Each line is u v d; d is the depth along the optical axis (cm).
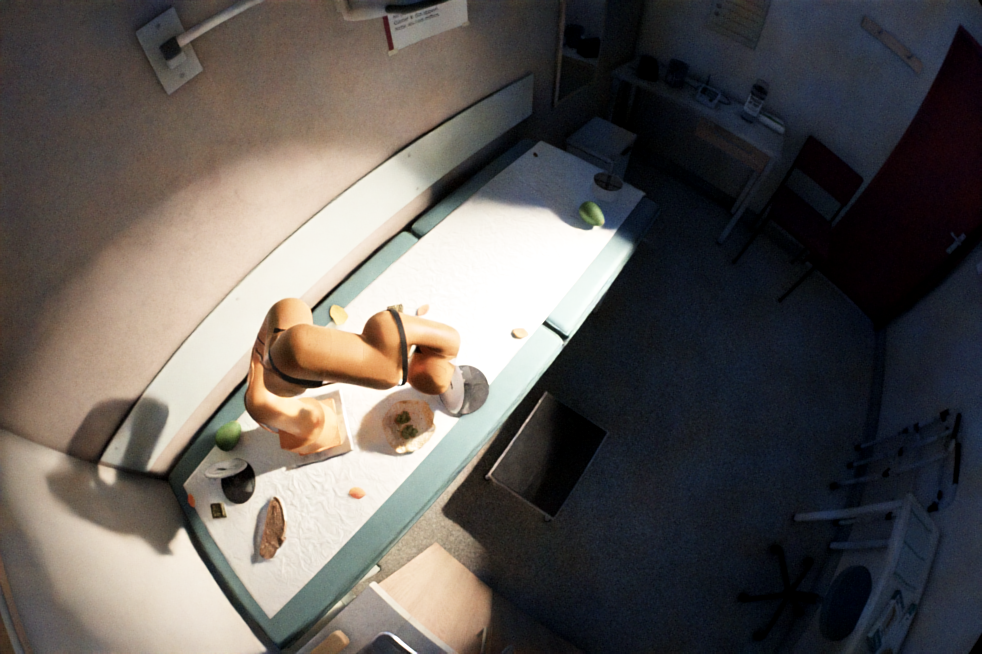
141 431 66.3
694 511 128.4
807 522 114.9
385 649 45.6
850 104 97.2
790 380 151.8
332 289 109.6
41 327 33.0
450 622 63.2
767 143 132.7
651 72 152.2
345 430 84.1
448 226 115.5
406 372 53.1
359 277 107.7
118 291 49.2
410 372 57.0
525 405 156.8
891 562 43.3
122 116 33.3
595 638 106.3
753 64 128.3
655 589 114.0
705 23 129.9
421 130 98.7
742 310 173.5
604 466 142.0
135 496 62.1
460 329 97.8
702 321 171.6
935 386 80.5
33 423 33.3
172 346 68.1
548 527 131.5
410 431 84.8
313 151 74.7
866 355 152.2
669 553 121.0
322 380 46.4
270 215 75.4
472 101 107.1
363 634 47.1
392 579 65.4
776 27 101.5
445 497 139.3
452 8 74.6
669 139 207.9
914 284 117.8
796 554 108.3
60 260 33.7
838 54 83.9
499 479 121.4
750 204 195.0
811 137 126.9
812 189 150.9
